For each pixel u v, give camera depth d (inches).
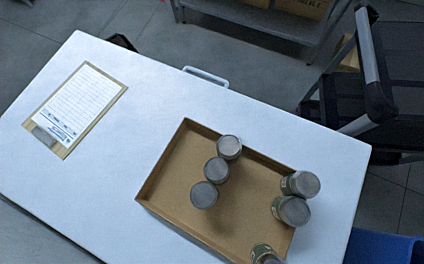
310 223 19.47
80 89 25.88
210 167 16.97
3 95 67.29
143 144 23.13
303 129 22.58
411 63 26.94
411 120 23.65
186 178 21.43
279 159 21.65
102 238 20.15
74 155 23.20
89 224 20.65
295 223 15.19
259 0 58.64
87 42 28.65
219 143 17.61
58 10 78.92
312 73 62.99
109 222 20.60
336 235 19.01
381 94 21.19
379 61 27.30
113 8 77.47
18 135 24.47
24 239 21.79
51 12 78.79
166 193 21.05
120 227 20.38
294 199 15.63
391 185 51.09
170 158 22.25
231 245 19.13
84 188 21.89
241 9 61.11
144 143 23.17
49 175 22.60
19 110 25.63
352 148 21.57
